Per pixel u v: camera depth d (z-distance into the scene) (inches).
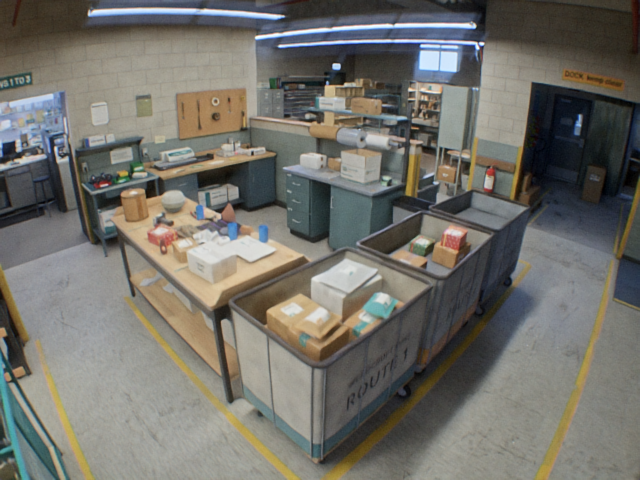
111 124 171.50
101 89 161.29
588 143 297.90
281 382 71.81
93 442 79.21
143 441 82.05
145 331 121.97
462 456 80.15
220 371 95.49
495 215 149.86
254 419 91.63
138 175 174.43
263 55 364.69
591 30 148.31
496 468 75.85
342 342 71.25
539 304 138.73
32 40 127.65
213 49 197.03
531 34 172.94
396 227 118.60
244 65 215.28
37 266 159.54
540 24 167.04
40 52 132.70
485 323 128.82
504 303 140.16
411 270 93.63
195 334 108.93
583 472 70.05
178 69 186.94
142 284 133.09
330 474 77.40
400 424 90.44
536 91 280.54
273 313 81.80
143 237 111.27
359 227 159.67
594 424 82.88
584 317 129.04
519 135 199.17
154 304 122.03
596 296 142.34
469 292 110.19
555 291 147.25
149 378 102.26
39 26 127.32
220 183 232.44
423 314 87.05
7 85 126.86
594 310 132.90
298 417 71.65
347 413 74.62
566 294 144.79
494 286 133.97
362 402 78.71
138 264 164.99
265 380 76.84
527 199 218.86
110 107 168.00
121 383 99.20
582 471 70.38
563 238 199.56
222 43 199.49
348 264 92.08
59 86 145.56
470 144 240.77
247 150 214.37
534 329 124.31
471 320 130.73
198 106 202.11
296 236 195.46
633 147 367.38
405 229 123.82
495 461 77.71
